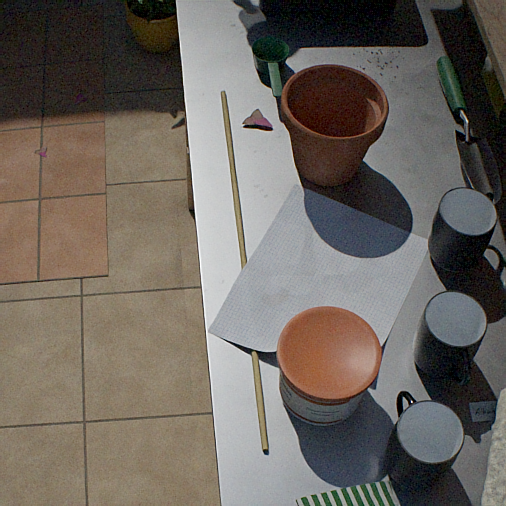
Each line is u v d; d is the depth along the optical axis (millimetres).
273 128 1431
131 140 2509
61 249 2351
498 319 1280
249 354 1258
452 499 1165
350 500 1131
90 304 2281
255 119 1436
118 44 2678
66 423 2144
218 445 1201
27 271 2323
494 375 1241
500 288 1302
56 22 2726
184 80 1478
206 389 2179
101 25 2715
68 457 2107
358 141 1253
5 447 2118
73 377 2195
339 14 1551
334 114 1375
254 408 1223
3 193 2432
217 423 1214
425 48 1516
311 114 1371
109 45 2677
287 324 1160
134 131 2523
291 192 1375
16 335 2245
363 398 1228
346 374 1131
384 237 1339
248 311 1276
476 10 1079
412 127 1434
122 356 2218
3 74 2630
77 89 2595
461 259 1268
